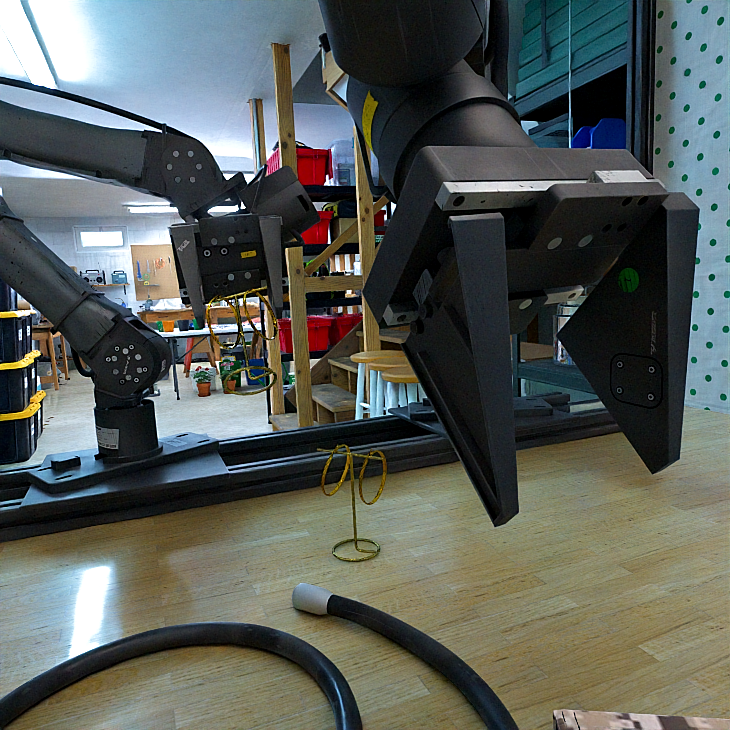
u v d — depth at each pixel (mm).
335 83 3195
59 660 355
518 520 524
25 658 359
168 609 406
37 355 4884
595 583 411
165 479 577
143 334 600
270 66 3543
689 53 863
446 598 402
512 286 224
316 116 4625
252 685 323
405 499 590
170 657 352
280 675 331
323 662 320
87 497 542
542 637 353
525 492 592
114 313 593
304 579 438
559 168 206
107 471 585
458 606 391
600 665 325
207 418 5339
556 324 2344
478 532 504
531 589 408
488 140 217
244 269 531
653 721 169
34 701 313
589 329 249
